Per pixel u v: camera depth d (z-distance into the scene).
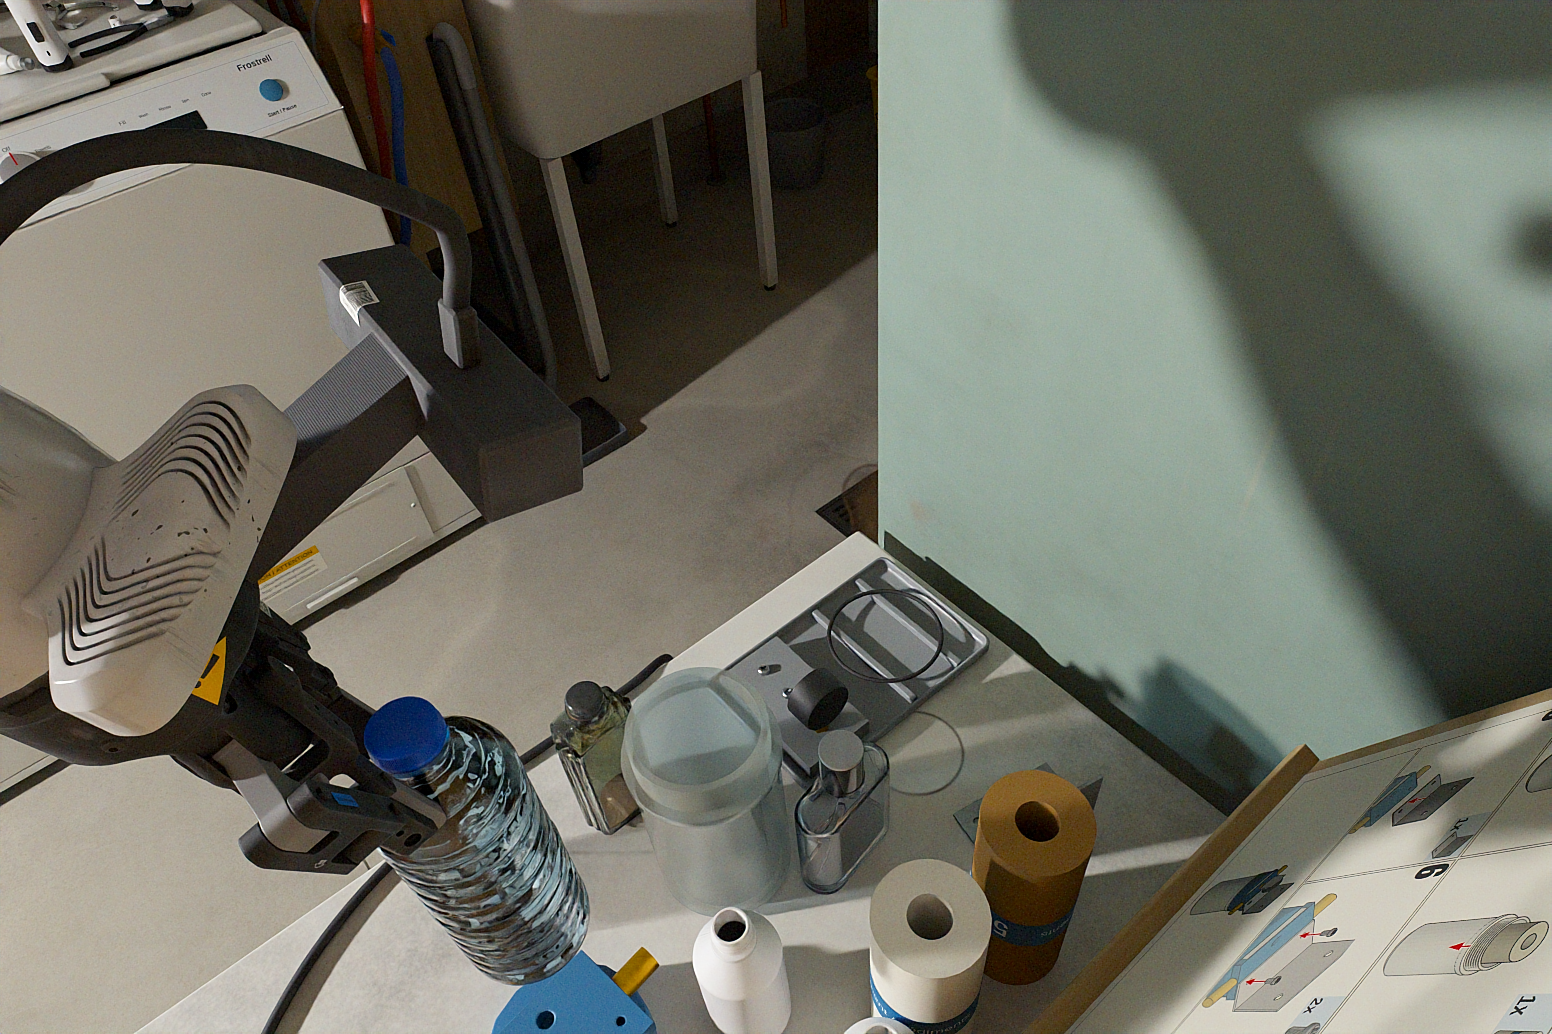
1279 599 0.640
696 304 2.603
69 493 0.257
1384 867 0.419
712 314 2.570
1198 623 0.708
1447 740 0.487
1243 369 0.574
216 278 1.523
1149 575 0.722
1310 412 0.555
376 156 1.896
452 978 0.712
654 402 2.357
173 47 1.429
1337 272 0.503
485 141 1.902
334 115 1.509
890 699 0.837
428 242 2.051
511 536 2.102
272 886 1.624
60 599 0.246
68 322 1.427
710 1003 0.624
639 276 2.704
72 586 0.246
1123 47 0.530
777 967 0.610
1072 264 0.631
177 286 1.494
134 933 1.587
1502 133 0.419
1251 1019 0.387
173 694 0.238
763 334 2.502
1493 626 0.535
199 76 1.430
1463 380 0.482
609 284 2.688
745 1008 0.611
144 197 1.407
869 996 0.686
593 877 0.755
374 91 1.694
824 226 2.809
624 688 0.856
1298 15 0.456
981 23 0.591
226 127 1.444
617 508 2.136
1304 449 0.570
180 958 1.556
